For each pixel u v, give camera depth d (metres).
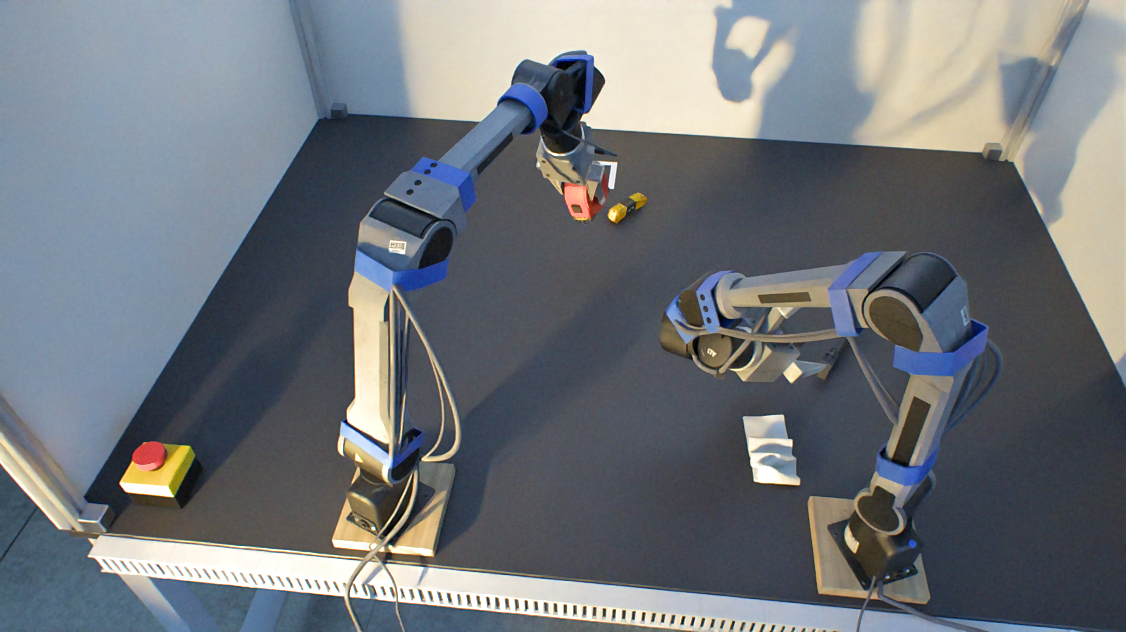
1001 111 1.642
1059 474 1.136
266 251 1.462
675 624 1.012
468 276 1.419
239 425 1.183
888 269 0.788
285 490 1.105
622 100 1.710
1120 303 1.281
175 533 1.057
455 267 1.436
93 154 1.062
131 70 1.126
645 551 1.045
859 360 0.814
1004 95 1.617
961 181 1.638
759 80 1.646
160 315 1.241
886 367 1.276
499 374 1.258
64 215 1.017
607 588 1.011
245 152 1.467
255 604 1.608
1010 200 1.593
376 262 0.828
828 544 1.035
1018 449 1.166
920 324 0.745
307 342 1.302
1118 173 1.314
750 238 1.502
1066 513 1.091
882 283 0.777
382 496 0.990
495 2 1.583
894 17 1.527
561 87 0.980
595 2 1.563
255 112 1.493
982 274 1.436
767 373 1.094
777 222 1.536
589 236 1.501
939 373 0.770
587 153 1.136
